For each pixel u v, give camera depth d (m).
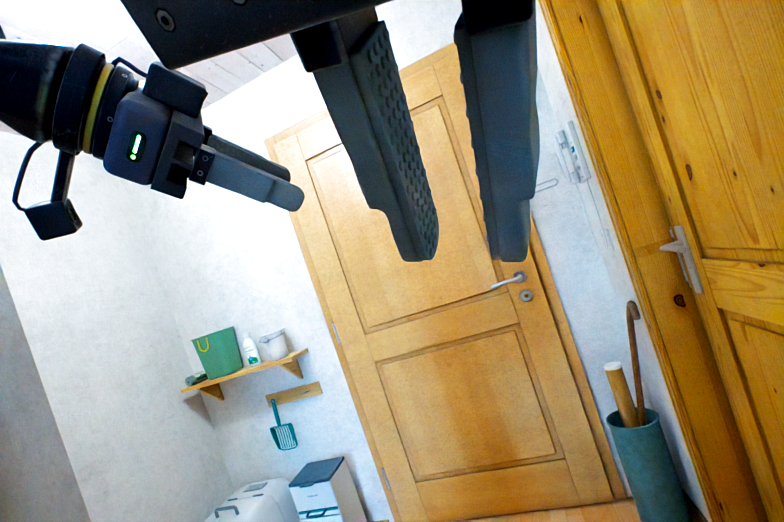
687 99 0.905
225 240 2.164
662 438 1.452
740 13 0.676
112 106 0.248
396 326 1.899
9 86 0.223
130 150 0.241
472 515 1.892
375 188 0.120
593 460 1.705
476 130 0.097
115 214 2.173
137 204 2.314
